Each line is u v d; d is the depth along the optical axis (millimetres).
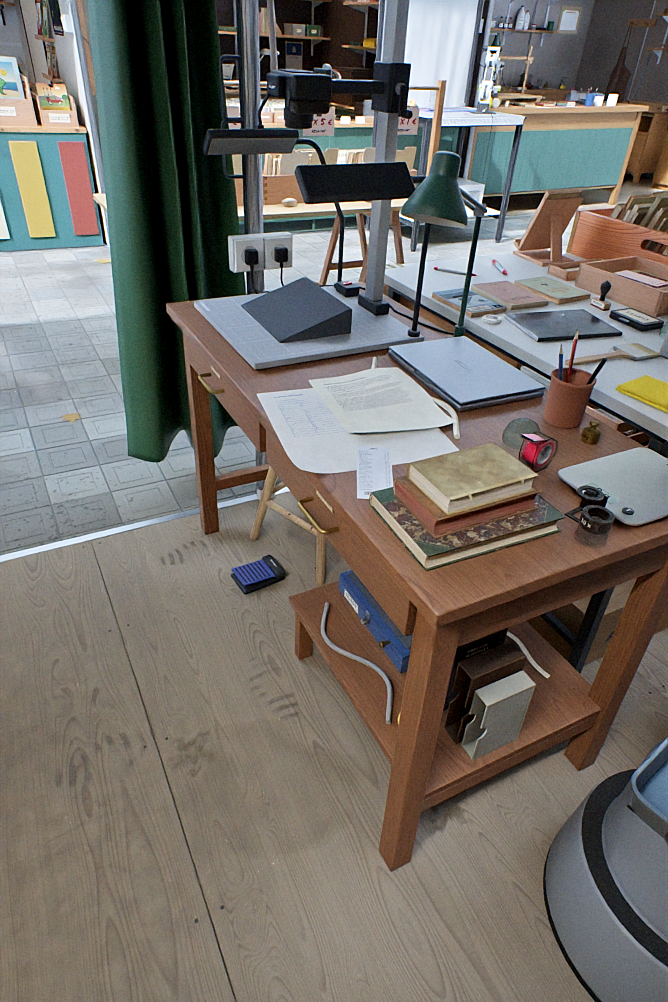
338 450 1173
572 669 1483
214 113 1889
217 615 1868
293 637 1812
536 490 980
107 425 2741
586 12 8958
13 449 2555
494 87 5163
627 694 1707
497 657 1239
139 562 2041
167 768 1476
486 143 6084
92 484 2381
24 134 4431
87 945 1195
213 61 1805
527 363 1555
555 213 2068
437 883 1303
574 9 8844
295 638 1728
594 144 6651
